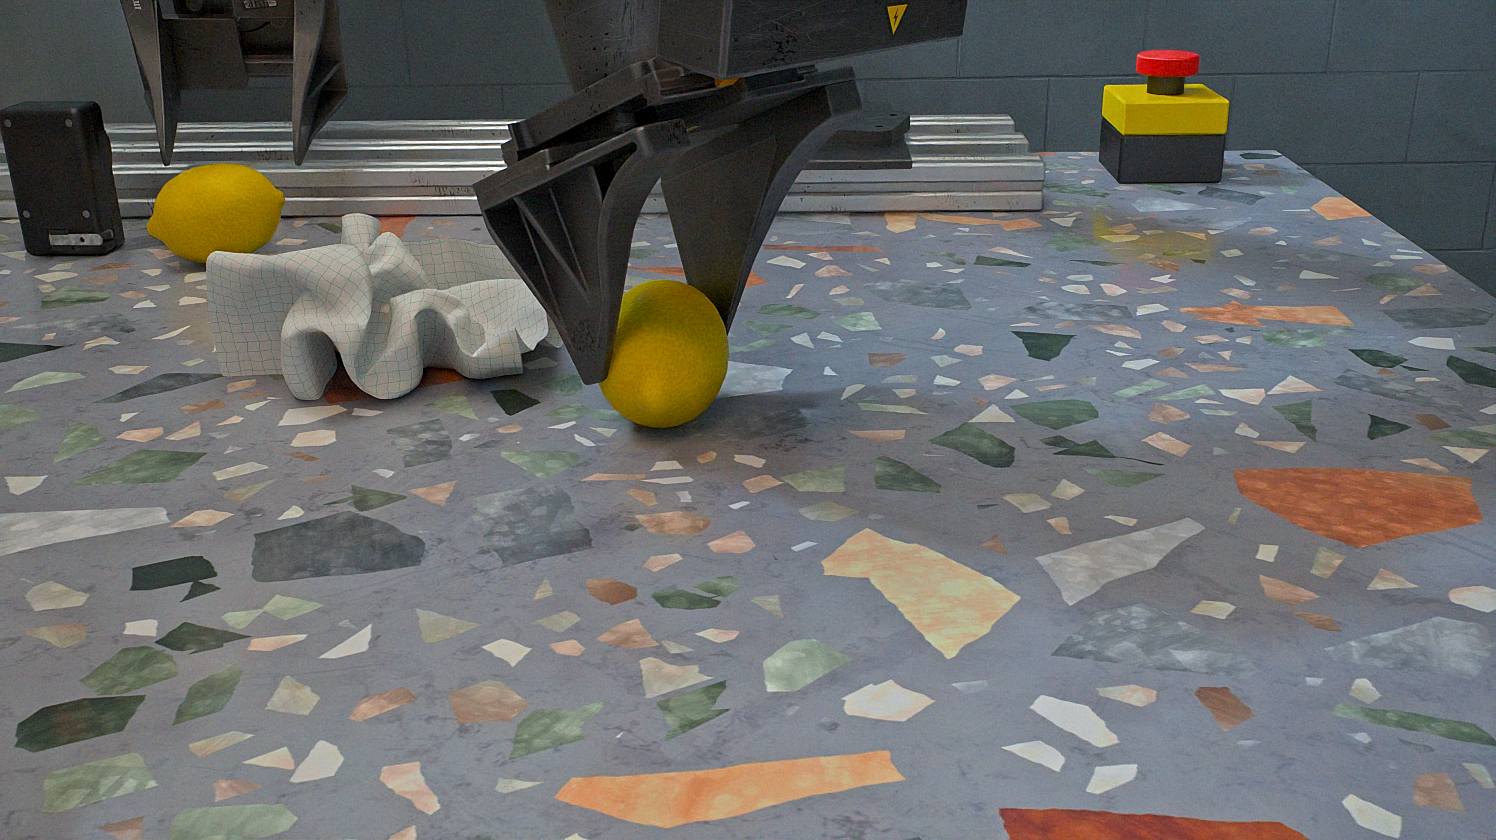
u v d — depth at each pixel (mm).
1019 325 695
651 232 867
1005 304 725
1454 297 724
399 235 870
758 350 667
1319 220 868
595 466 548
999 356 654
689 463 549
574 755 376
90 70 2924
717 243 592
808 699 399
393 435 580
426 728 389
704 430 579
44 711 400
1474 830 343
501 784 366
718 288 598
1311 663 412
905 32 491
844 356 658
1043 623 435
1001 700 397
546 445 568
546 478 539
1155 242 828
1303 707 391
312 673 416
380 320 632
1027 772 367
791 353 663
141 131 1035
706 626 436
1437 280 751
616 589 459
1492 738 377
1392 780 361
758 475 538
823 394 614
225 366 642
